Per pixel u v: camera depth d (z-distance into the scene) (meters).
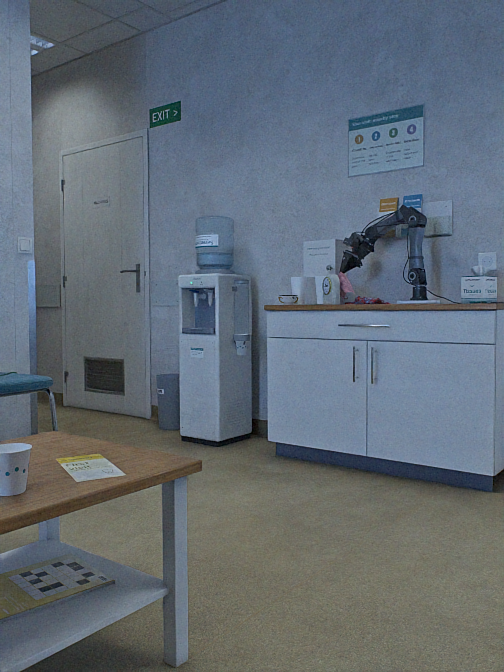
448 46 3.005
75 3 3.863
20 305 3.216
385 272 3.246
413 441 2.760
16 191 3.185
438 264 3.072
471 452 2.605
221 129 3.888
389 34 3.187
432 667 1.344
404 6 3.133
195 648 1.424
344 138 3.365
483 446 2.574
